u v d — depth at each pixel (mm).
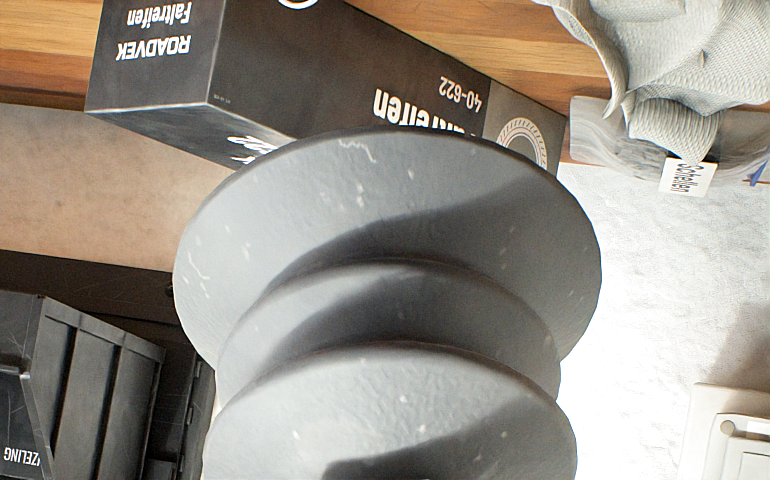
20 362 707
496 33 637
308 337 83
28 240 921
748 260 886
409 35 660
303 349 83
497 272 86
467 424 79
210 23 590
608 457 885
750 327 882
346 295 82
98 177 910
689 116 609
